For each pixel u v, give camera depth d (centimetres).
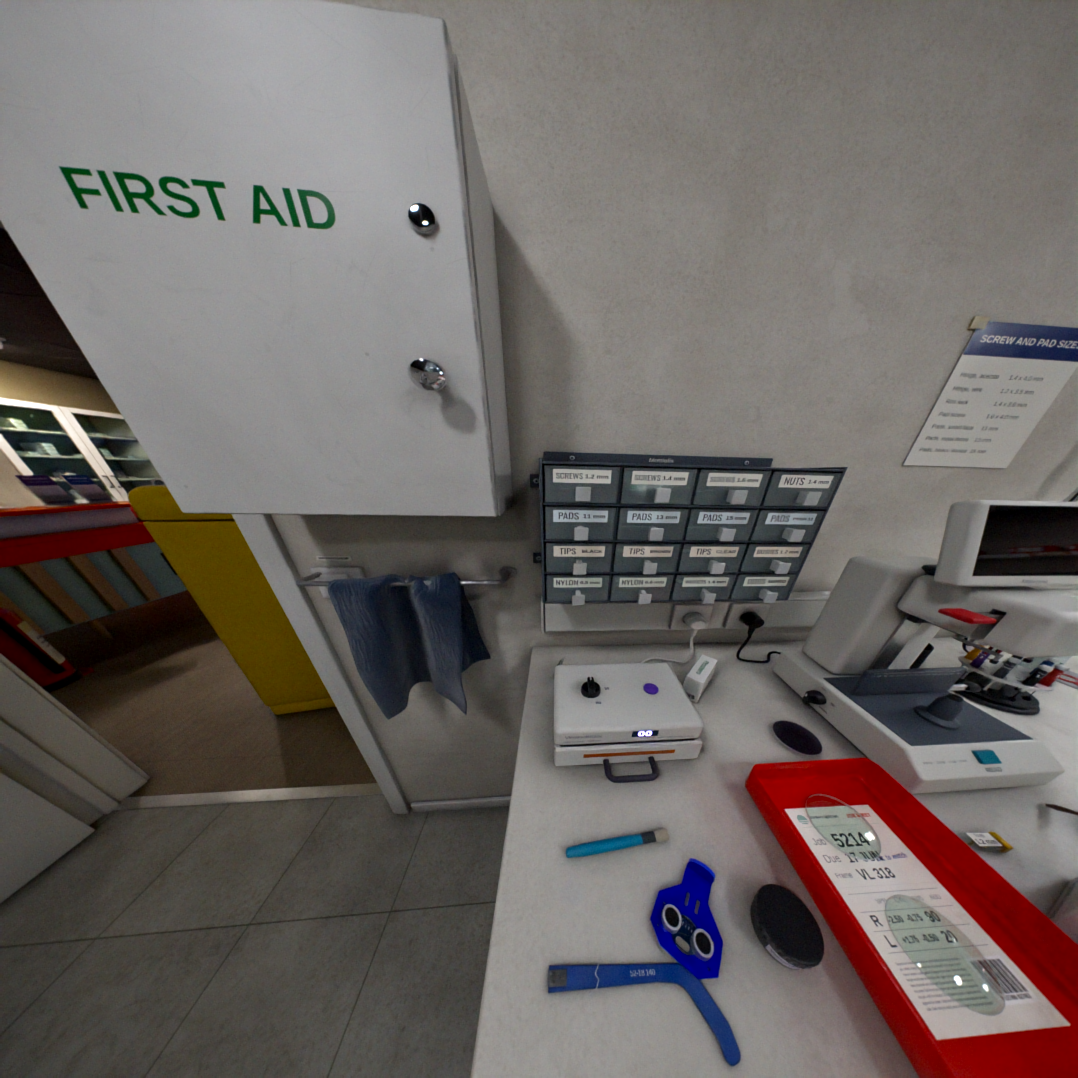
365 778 103.6
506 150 31.7
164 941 67.1
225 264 24.3
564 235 35.1
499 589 57.8
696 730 37.0
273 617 109.4
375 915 71.8
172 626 197.9
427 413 30.3
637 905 26.3
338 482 32.9
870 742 39.7
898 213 36.2
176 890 75.2
